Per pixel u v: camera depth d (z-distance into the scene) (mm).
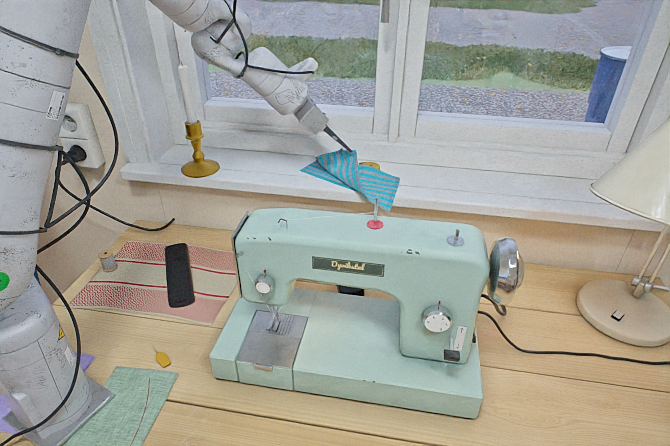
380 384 669
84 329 827
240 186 977
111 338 810
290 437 659
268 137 1067
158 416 684
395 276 612
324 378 685
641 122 927
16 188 480
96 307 872
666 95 870
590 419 687
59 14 451
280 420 681
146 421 676
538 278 957
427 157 1026
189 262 958
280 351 712
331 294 821
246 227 642
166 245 1039
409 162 1040
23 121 461
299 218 648
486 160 1005
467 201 908
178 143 1119
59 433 650
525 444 653
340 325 758
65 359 625
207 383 734
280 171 1009
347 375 676
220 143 1099
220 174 994
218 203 1075
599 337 823
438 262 587
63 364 622
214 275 954
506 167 1006
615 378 749
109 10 854
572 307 886
